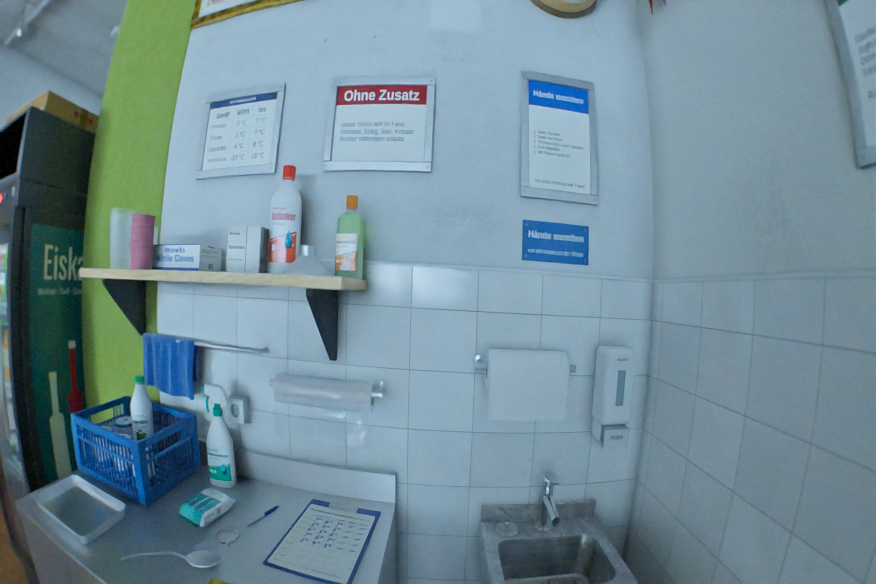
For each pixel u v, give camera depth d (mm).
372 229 1060
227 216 1050
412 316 1064
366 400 955
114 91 1024
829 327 396
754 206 606
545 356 967
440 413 1070
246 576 632
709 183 771
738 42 587
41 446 761
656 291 1048
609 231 1073
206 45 1034
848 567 261
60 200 888
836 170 366
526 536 989
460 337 1067
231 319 1053
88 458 754
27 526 424
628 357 983
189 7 1027
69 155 905
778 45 462
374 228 1060
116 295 882
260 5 1014
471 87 1058
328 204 1056
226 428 975
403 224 1062
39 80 1491
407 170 1047
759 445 556
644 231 1075
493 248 1068
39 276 798
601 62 1063
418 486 1073
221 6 1018
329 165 1042
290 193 957
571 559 980
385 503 1045
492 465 1076
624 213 1073
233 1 1019
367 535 871
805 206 454
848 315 351
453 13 1052
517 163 1064
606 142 1068
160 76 1031
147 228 796
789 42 428
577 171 1064
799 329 473
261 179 1050
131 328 1047
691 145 840
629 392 985
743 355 639
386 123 1051
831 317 392
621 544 1091
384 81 1040
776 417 517
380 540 864
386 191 1059
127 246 1041
